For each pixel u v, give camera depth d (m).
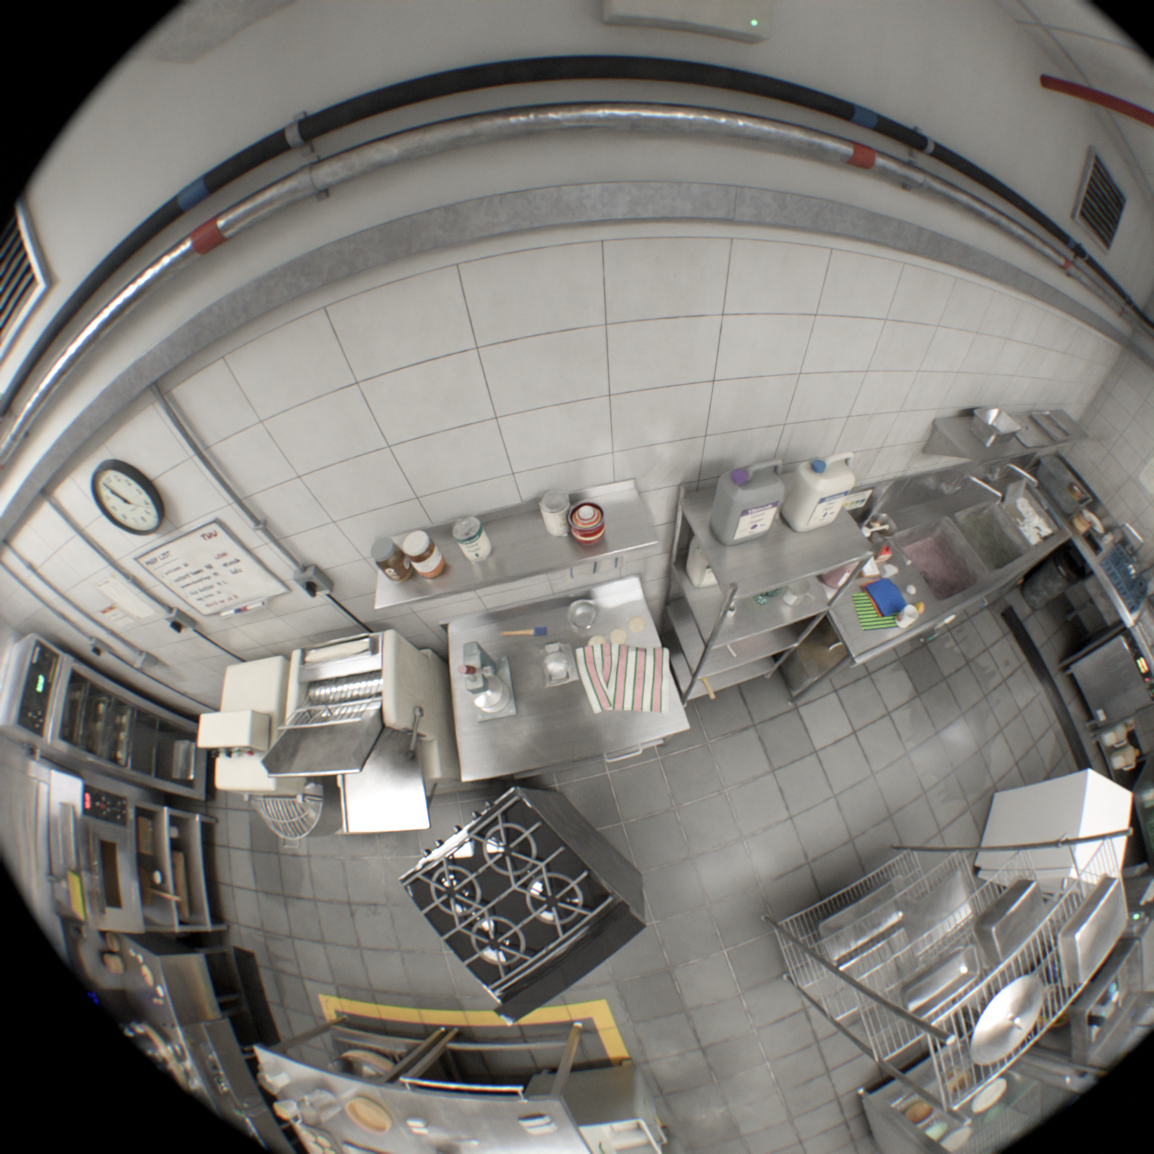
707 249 0.731
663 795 1.913
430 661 1.608
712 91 0.436
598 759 1.838
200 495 0.719
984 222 0.692
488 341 0.776
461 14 0.218
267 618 1.211
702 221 0.675
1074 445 2.121
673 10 0.258
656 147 0.526
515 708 1.445
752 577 1.172
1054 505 2.067
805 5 0.249
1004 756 1.808
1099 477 1.926
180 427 0.545
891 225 0.677
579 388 0.948
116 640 0.878
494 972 0.765
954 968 0.557
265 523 0.880
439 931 0.832
